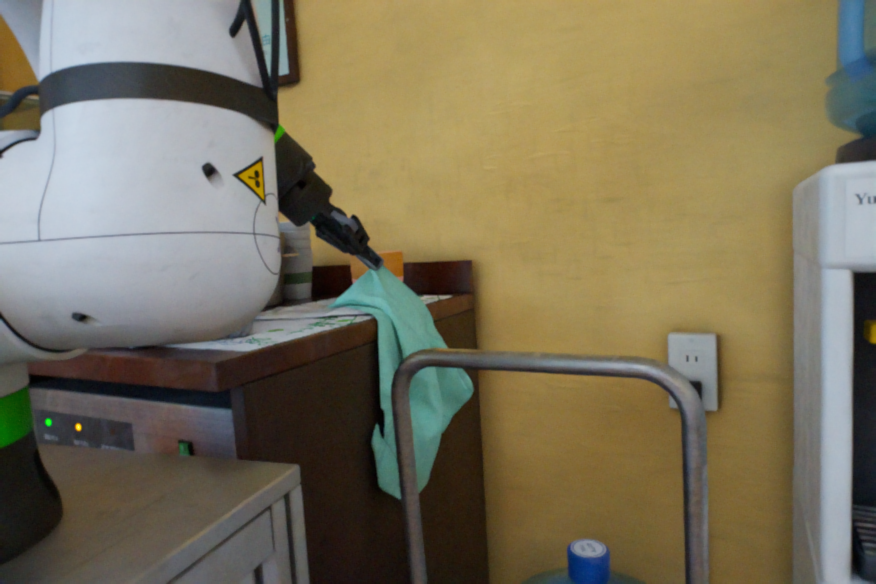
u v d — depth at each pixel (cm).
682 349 91.8
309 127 123.4
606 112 95.8
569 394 104.1
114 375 62.5
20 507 36.4
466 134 107.5
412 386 82.8
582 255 100.3
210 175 30.9
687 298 93.4
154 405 66.3
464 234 109.9
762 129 86.1
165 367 58.6
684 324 94.1
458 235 110.5
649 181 94.0
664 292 94.9
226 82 31.4
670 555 99.2
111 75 28.8
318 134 122.6
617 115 95.1
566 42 97.5
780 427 89.5
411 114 112.1
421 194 113.1
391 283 87.7
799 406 76.4
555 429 106.1
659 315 95.6
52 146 29.9
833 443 55.7
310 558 66.9
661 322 95.6
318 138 122.7
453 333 100.3
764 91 85.5
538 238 103.5
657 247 94.6
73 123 29.2
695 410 53.4
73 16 29.3
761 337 89.3
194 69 30.1
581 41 96.4
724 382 92.3
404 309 85.1
